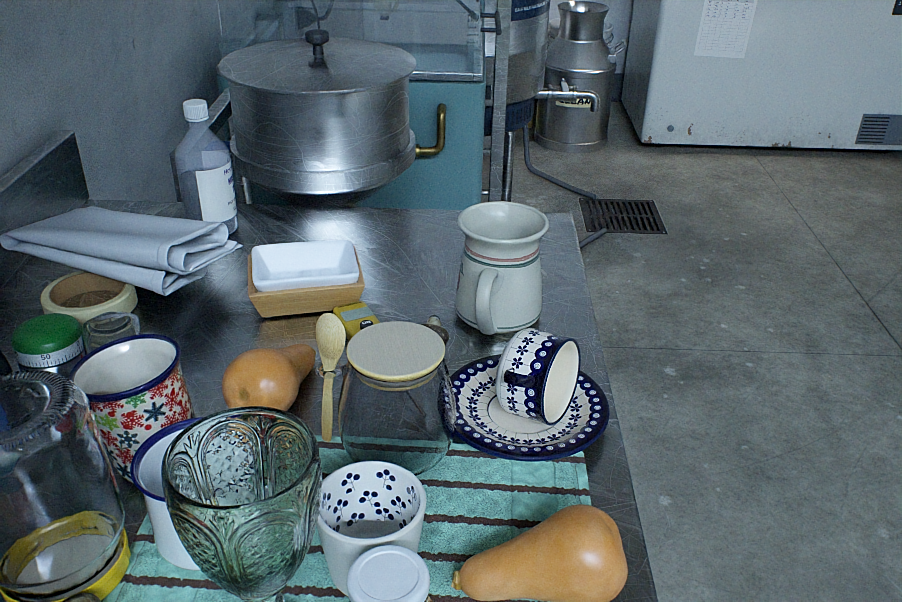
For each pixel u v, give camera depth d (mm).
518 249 843
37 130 1068
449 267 1015
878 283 2787
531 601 593
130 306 909
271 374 725
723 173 3579
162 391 642
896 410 2207
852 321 2580
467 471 705
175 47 1557
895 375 2341
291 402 744
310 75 1107
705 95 3620
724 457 2036
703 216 3207
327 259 962
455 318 917
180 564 601
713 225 3141
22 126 1032
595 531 562
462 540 640
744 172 3593
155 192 1479
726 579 1718
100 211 971
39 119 1072
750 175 3566
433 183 1626
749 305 2650
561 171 3561
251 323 900
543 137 3788
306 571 611
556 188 3407
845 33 3469
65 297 931
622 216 3192
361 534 628
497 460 717
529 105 2870
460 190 1632
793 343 2469
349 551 552
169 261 864
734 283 2768
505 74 2423
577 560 555
